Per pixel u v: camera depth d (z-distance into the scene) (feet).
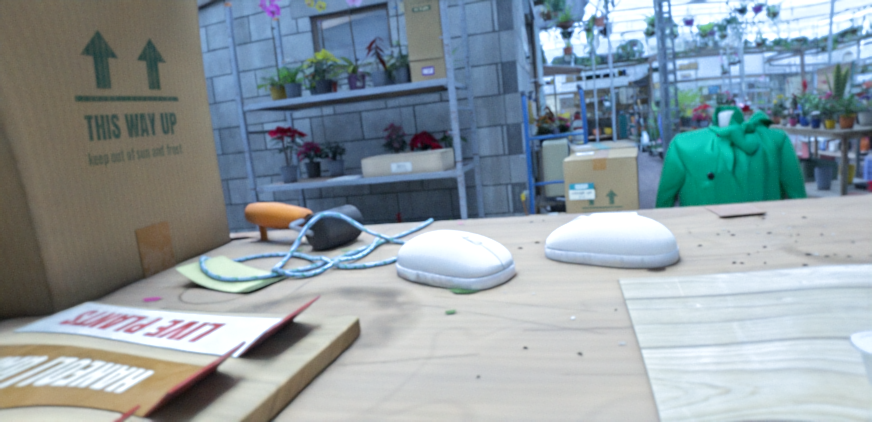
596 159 5.773
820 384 0.564
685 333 0.770
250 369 0.734
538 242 1.459
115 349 0.837
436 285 1.152
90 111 1.334
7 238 1.165
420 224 1.955
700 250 1.215
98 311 1.063
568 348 0.782
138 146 1.531
